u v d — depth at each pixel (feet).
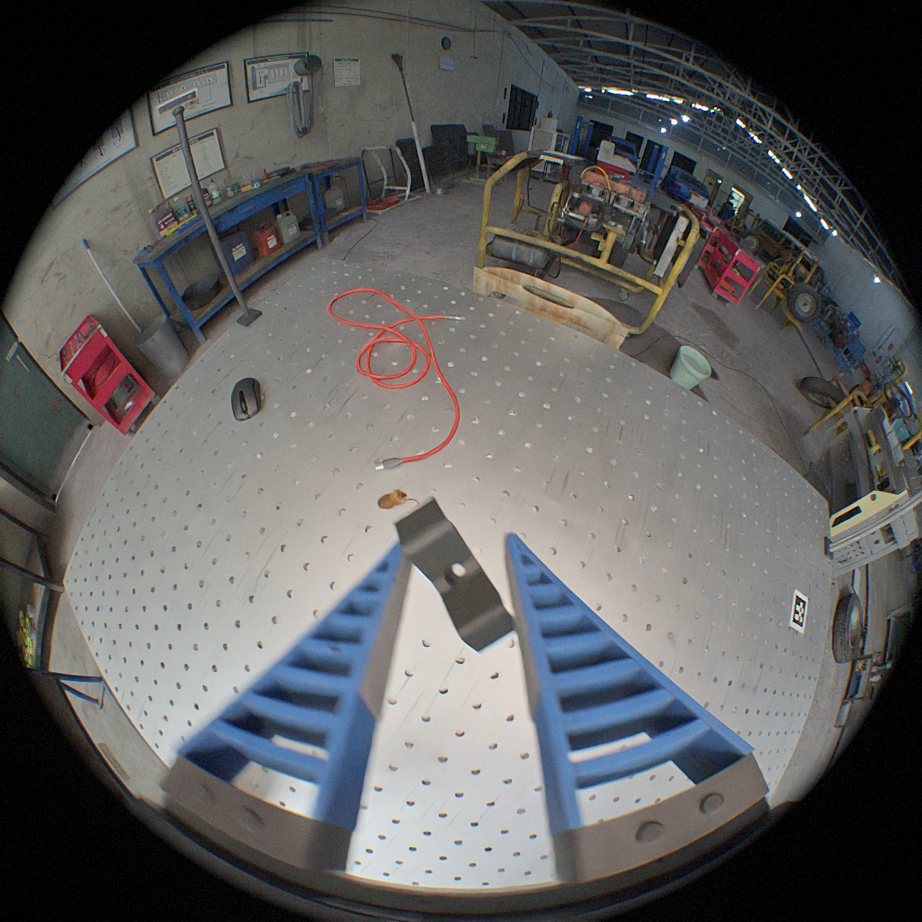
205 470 1.517
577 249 8.309
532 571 0.314
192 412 1.714
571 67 12.597
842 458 2.660
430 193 10.780
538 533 1.474
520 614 0.256
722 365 6.144
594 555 1.427
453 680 1.135
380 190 10.122
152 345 4.049
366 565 1.359
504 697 1.101
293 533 1.399
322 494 1.508
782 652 1.045
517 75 10.394
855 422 2.168
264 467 1.556
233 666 1.036
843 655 1.966
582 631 0.245
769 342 7.637
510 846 0.648
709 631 1.205
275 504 1.461
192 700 0.877
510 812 0.780
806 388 5.706
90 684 1.600
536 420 1.789
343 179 8.078
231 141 3.518
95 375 3.536
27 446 1.974
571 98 20.844
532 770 0.909
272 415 1.722
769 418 5.465
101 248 2.290
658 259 4.358
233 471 1.529
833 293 16.910
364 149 7.251
